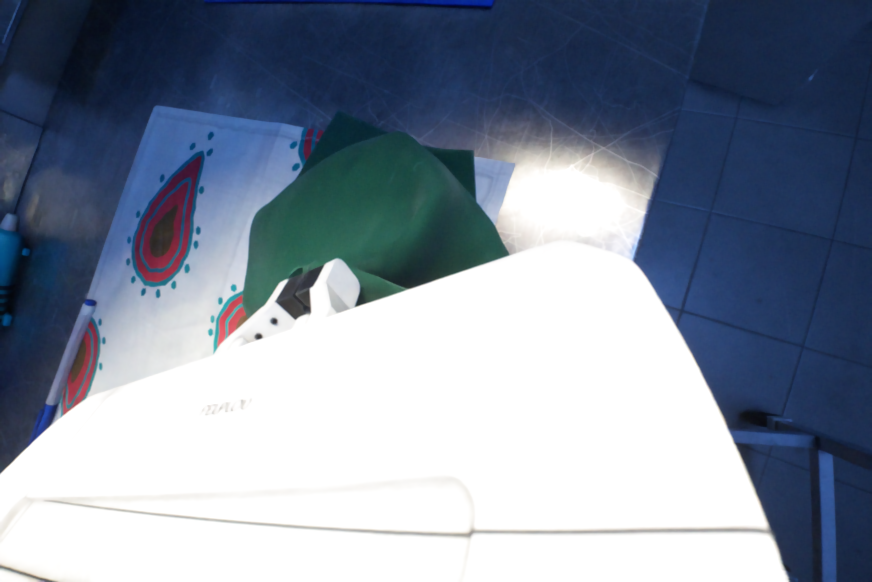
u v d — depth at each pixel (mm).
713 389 804
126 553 51
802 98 816
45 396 253
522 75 157
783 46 701
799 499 717
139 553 50
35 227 294
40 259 283
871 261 730
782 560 710
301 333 73
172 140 237
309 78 201
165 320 213
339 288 117
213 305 198
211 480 52
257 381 67
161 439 68
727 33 748
